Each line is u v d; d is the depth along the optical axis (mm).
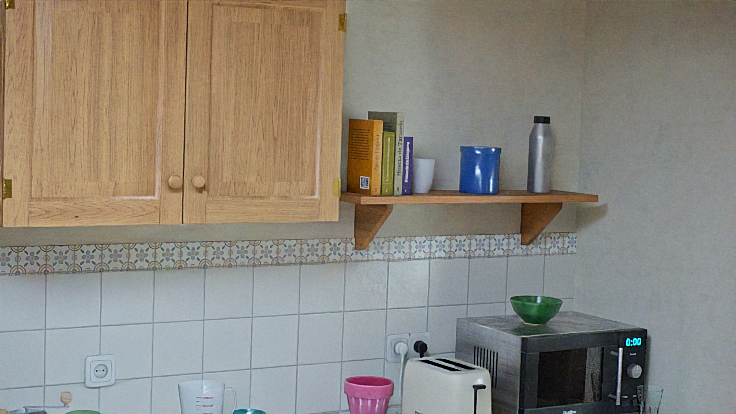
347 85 3805
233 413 3639
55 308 3403
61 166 3070
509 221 4153
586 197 4021
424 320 4008
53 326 3405
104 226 3461
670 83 3912
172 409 3599
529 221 4134
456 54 3993
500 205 4129
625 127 4083
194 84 3224
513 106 4122
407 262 3957
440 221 4016
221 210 3291
